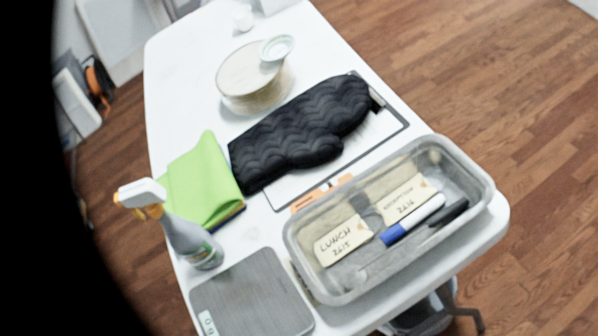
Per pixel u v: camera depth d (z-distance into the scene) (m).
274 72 0.782
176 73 0.882
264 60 0.772
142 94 1.819
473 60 2.051
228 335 0.392
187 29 1.046
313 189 0.647
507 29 2.241
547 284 1.190
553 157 1.599
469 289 1.180
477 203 0.626
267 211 0.604
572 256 1.267
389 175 0.637
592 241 1.307
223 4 1.147
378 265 0.548
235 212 0.579
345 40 2.192
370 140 0.736
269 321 0.432
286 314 0.447
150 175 1.386
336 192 0.580
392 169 0.640
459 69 2.002
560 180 1.514
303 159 0.650
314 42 0.974
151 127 0.725
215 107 0.792
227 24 1.054
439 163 0.682
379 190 0.631
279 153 0.649
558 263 1.249
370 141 0.734
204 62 0.918
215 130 0.739
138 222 1.167
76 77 1.469
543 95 1.862
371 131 0.753
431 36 2.204
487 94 1.872
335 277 0.524
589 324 1.066
